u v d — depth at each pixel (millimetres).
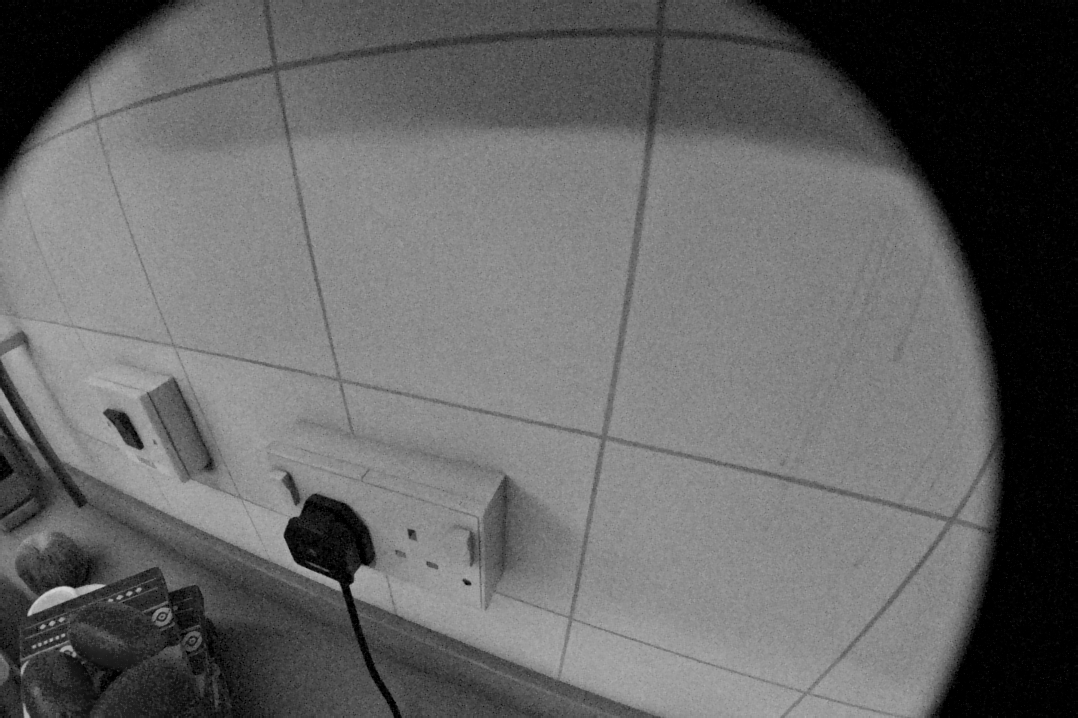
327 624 470
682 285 162
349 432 291
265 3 157
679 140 136
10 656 441
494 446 246
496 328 205
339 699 417
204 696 341
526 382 214
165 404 343
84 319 357
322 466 266
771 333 158
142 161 231
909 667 211
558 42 133
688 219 149
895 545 180
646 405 196
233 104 190
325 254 220
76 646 307
